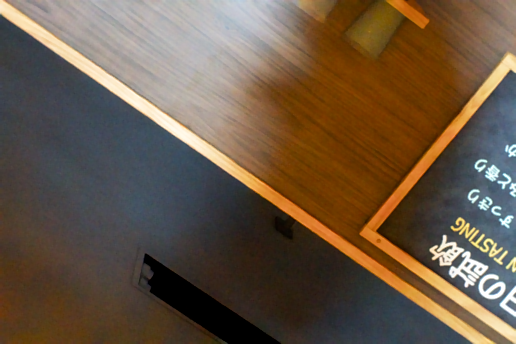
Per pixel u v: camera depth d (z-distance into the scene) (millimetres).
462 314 1968
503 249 1922
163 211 4178
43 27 1807
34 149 3886
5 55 4422
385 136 1867
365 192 1897
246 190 4967
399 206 1896
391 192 1891
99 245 3613
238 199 4807
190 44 1817
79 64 1821
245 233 4534
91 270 3440
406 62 1829
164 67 1828
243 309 3926
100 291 3369
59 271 3305
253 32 1812
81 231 3611
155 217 4085
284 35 1814
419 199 1893
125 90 1835
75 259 3431
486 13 1805
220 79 1835
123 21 1804
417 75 1836
